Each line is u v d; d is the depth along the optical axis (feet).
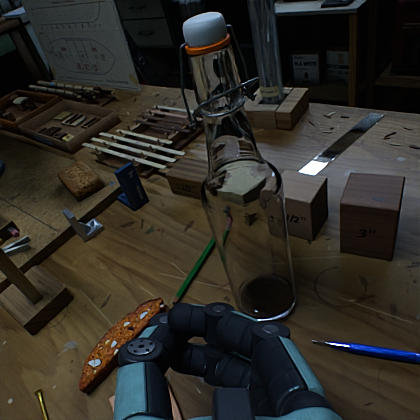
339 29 7.580
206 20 0.695
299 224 1.445
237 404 0.430
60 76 3.785
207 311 0.802
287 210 1.431
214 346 0.844
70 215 1.718
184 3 6.827
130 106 2.953
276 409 0.559
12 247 1.787
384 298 1.219
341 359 1.107
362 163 1.754
